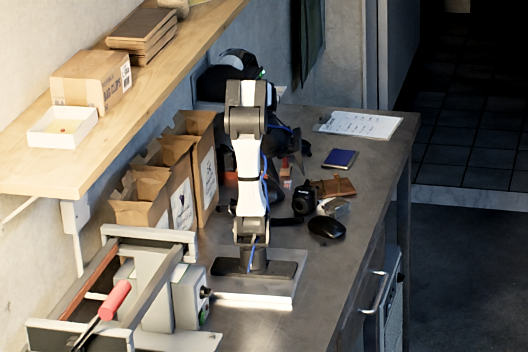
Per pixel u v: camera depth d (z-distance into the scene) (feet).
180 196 9.679
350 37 15.725
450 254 15.355
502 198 16.591
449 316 14.117
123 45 8.639
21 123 7.904
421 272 15.007
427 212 16.357
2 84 7.802
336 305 9.044
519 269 14.958
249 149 8.950
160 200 9.173
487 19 22.912
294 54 15.021
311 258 9.667
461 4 23.083
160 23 8.859
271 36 13.932
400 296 12.391
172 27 9.126
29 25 8.100
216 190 10.514
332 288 9.257
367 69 15.898
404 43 17.928
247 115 8.847
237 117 8.853
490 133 18.460
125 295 6.949
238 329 8.826
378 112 12.122
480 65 20.898
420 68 20.910
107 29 9.364
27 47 8.097
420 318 14.110
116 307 6.833
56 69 8.551
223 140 11.715
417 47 19.337
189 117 10.319
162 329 8.737
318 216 10.027
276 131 9.919
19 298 8.273
